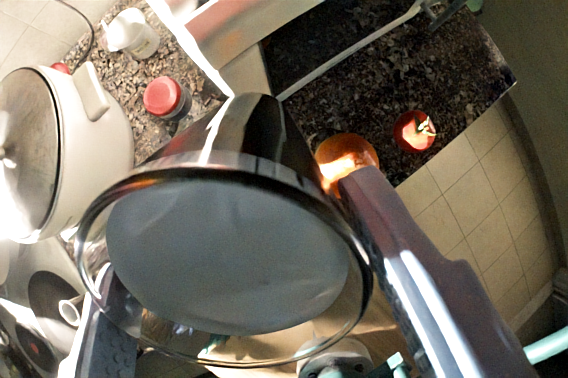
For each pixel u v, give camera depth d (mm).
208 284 70
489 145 1242
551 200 1194
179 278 68
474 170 1258
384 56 378
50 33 313
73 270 423
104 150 298
